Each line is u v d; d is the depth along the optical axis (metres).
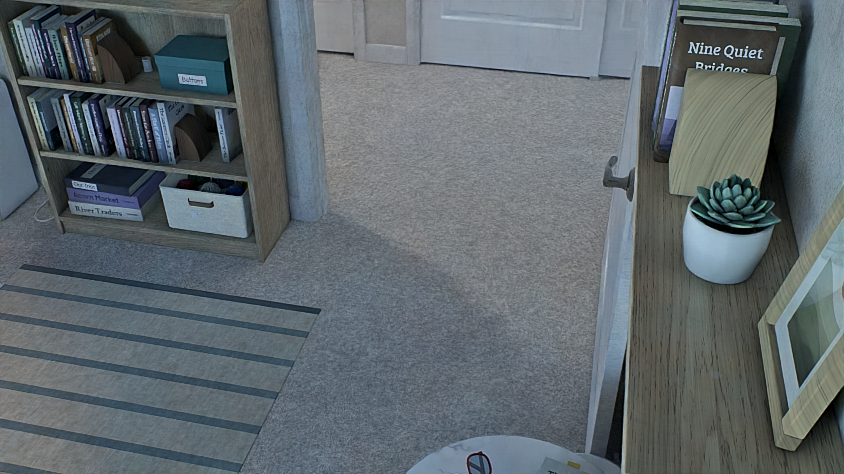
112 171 2.950
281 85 2.795
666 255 0.878
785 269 0.859
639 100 1.182
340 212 3.130
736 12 0.962
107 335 2.574
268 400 2.355
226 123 2.692
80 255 2.915
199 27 2.707
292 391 2.389
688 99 0.936
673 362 0.749
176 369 2.455
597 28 3.905
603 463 1.857
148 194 2.958
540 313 2.663
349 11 4.155
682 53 0.949
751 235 0.795
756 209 0.806
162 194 2.829
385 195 3.225
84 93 2.699
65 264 2.873
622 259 1.616
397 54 4.181
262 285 2.779
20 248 2.948
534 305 2.695
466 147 3.526
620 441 2.241
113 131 2.729
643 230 0.915
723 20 0.943
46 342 2.550
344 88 3.986
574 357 2.501
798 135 0.957
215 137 2.899
